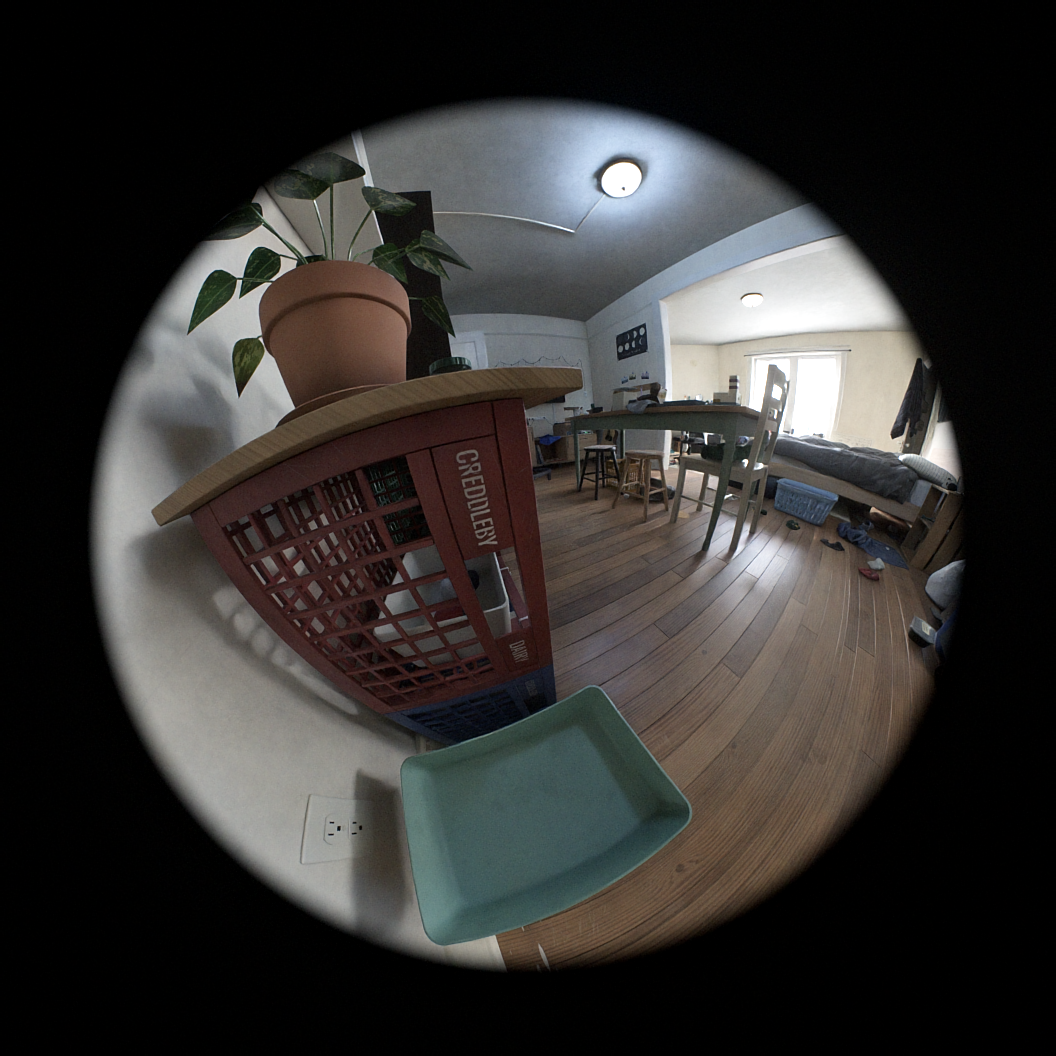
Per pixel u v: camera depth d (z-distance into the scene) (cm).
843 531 61.5
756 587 60.9
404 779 13.5
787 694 26.0
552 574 95.5
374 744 19.7
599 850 8.6
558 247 104.4
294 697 12.3
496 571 33.6
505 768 18.7
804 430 192.6
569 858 8.3
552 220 72.8
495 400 11.4
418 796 13.1
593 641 61.3
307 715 12.7
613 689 46.1
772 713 24.6
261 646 11.2
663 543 103.2
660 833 7.4
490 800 14.9
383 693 19.0
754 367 232.1
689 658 47.5
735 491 159.0
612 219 66.1
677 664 47.2
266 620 10.2
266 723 7.8
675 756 27.1
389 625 24.6
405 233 28.6
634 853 6.5
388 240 28.1
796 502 94.9
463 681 24.9
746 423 64.7
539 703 39.0
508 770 18.5
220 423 8.7
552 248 105.9
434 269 12.4
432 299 15.5
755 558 75.4
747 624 49.4
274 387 16.1
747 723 26.1
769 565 68.4
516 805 14.4
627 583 82.2
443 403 9.5
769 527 95.1
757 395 254.0
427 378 7.9
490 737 19.2
